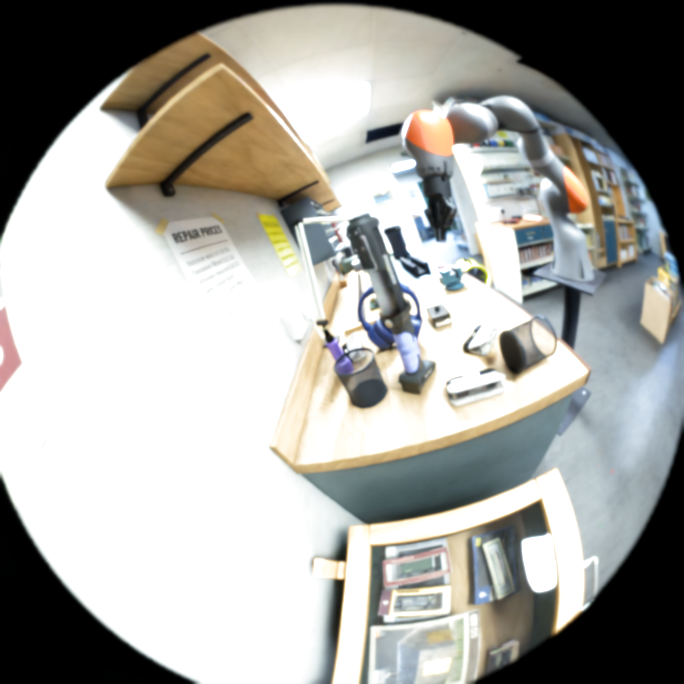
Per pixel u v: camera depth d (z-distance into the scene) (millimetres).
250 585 193
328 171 2948
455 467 398
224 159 303
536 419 307
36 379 58
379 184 3015
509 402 306
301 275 877
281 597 220
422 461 383
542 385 286
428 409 390
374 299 873
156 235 247
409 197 5789
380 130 1790
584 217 1062
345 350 673
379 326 563
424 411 391
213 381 319
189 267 316
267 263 617
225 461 285
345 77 621
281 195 809
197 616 87
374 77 638
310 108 994
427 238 6479
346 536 516
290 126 598
